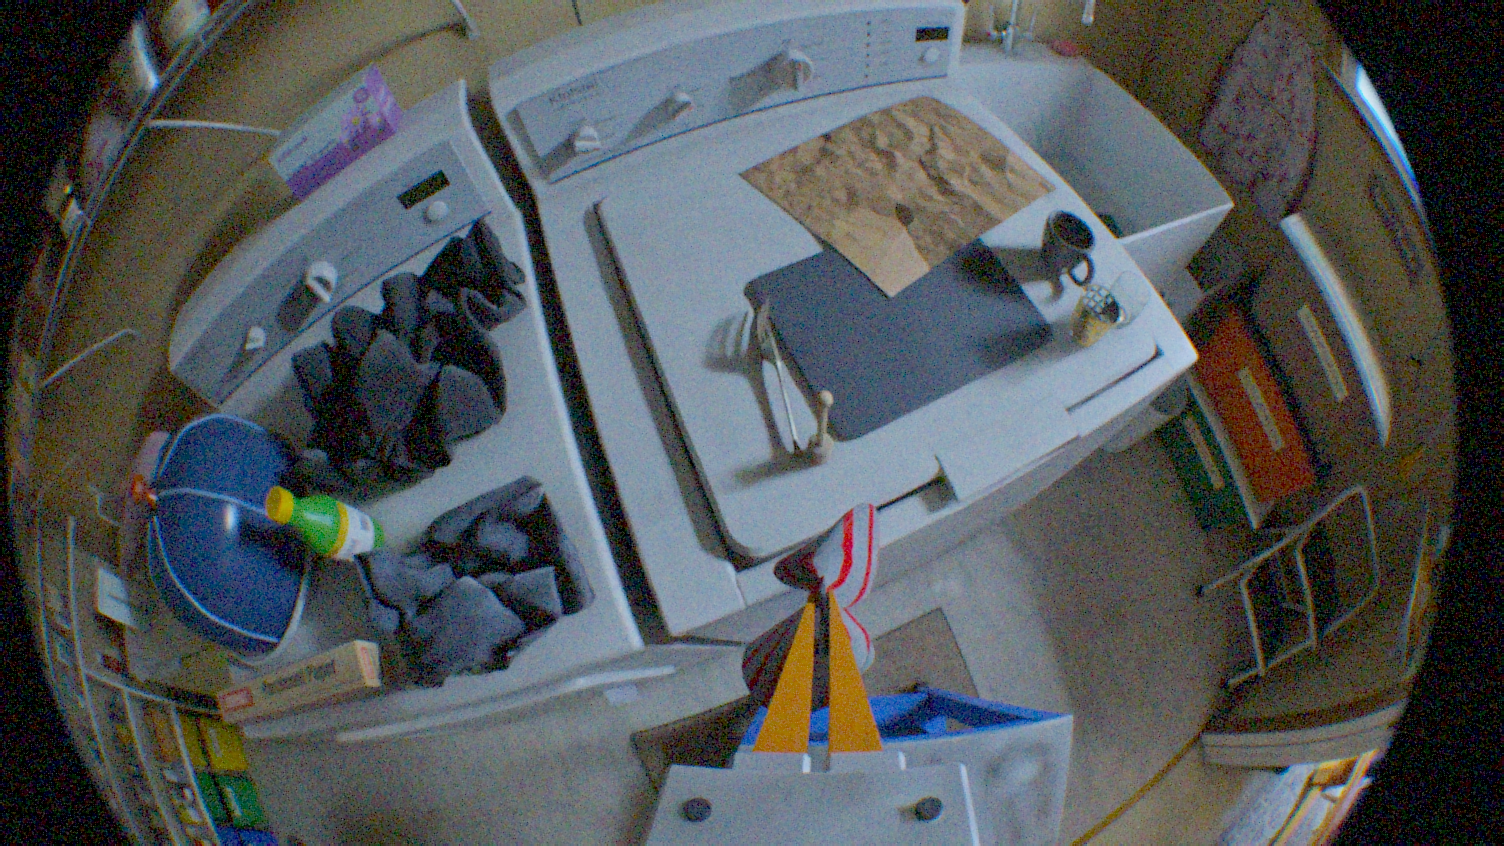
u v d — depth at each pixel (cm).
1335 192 39.7
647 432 49.5
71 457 40.8
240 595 36.1
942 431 45.2
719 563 44.2
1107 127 90.3
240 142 43.9
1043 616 118.7
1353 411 43.9
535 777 115.9
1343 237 44.0
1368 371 36.6
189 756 83.9
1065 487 130.9
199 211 46.8
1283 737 48.7
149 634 51.7
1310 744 34.3
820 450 43.0
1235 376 89.1
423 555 44.8
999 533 129.0
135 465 45.1
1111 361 45.8
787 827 8.5
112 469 62.5
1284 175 59.3
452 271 51.5
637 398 51.0
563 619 43.6
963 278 50.7
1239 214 89.4
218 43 23.9
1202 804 78.2
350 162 48.2
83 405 40.8
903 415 45.7
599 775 115.6
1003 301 49.2
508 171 67.7
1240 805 69.0
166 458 32.3
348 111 41.9
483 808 112.0
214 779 92.5
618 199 60.8
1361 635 36.2
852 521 24.9
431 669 37.6
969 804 8.3
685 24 50.6
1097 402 45.5
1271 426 78.3
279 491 34.7
